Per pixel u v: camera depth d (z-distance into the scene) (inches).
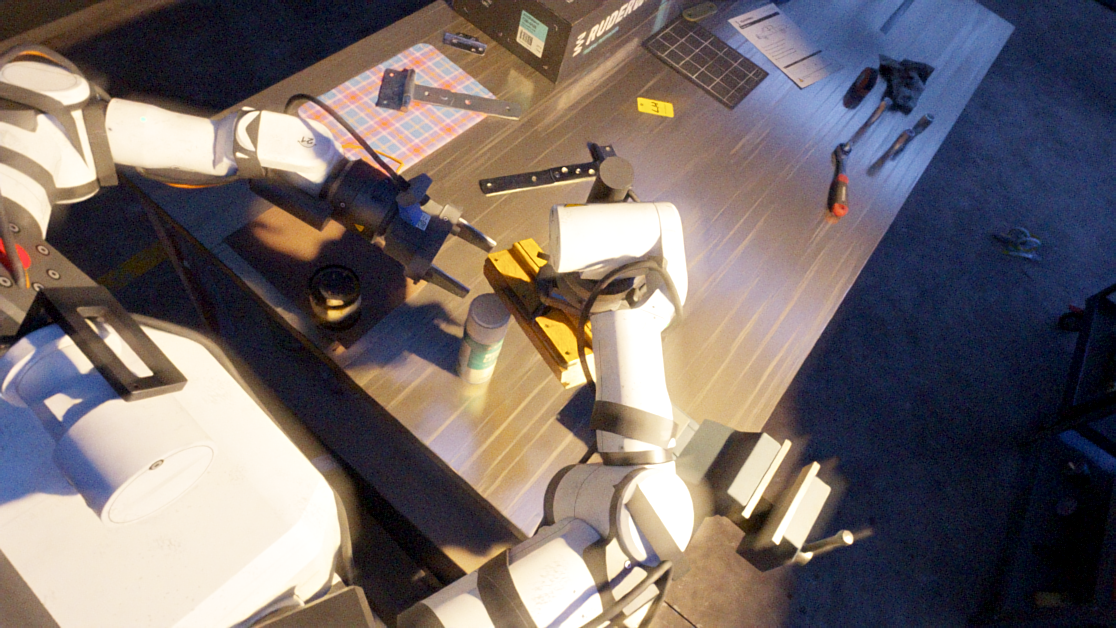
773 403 48.52
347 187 31.02
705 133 61.72
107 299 15.22
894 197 63.48
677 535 20.72
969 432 94.08
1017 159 130.70
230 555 16.84
